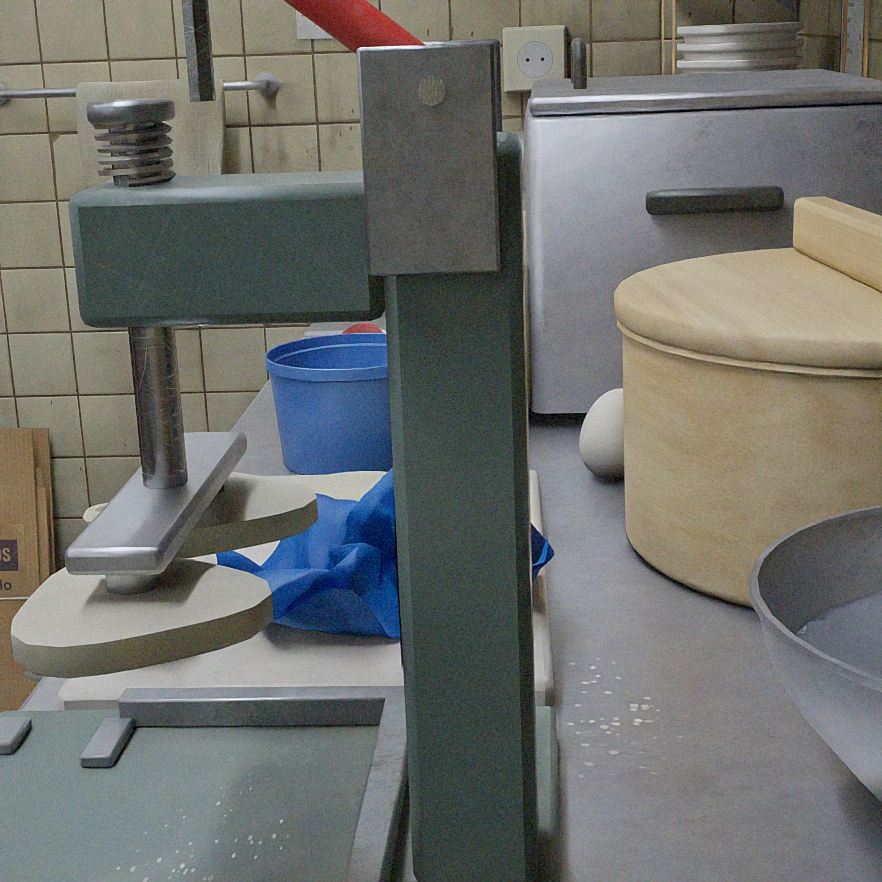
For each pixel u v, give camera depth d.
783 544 0.595
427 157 0.413
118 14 2.188
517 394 0.440
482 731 0.468
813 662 0.497
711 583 0.740
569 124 1.005
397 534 0.456
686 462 0.737
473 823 0.476
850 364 0.666
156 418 0.463
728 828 0.538
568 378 1.052
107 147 0.439
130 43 2.198
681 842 0.530
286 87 2.201
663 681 0.658
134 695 0.607
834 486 0.688
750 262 0.871
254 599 0.430
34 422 2.365
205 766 0.572
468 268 0.421
